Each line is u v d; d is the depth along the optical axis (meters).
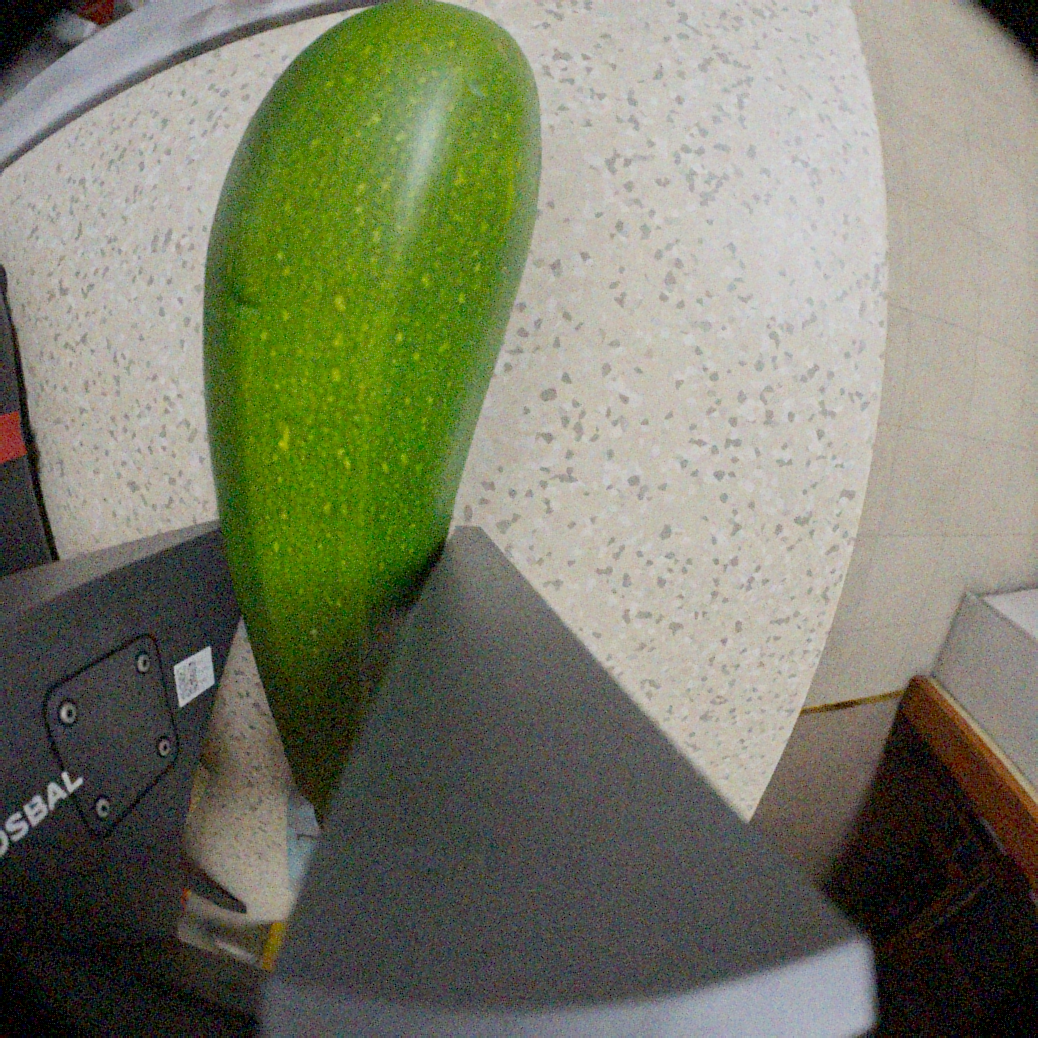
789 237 0.089
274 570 0.067
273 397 0.054
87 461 0.108
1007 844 0.652
